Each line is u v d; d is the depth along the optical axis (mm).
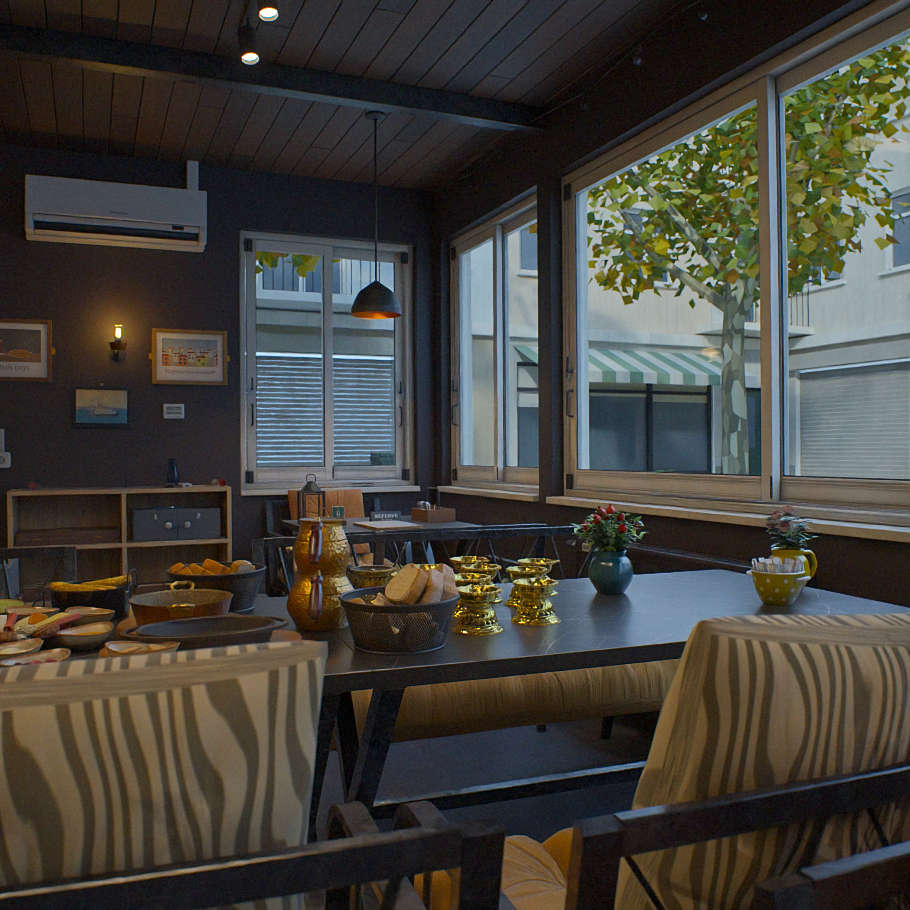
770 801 698
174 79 3436
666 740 767
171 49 3371
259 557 2786
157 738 585
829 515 2587
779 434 2828
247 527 4912
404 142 4488
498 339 4715
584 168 3852
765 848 745
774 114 2819
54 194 4313
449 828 641
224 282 4856
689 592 2070
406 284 5355
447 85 3779
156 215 4510
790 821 705
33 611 1734
